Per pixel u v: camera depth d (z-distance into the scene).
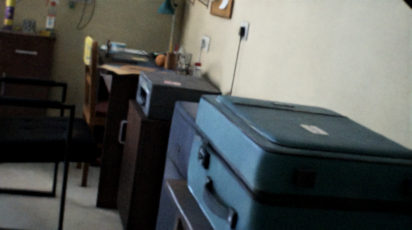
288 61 2.336
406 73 1.532
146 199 2.758
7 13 3.846
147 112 2.709
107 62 3.418
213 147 1.286
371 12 1.741
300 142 1.040
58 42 4.209
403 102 1.533
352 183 1.032
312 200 1.021
